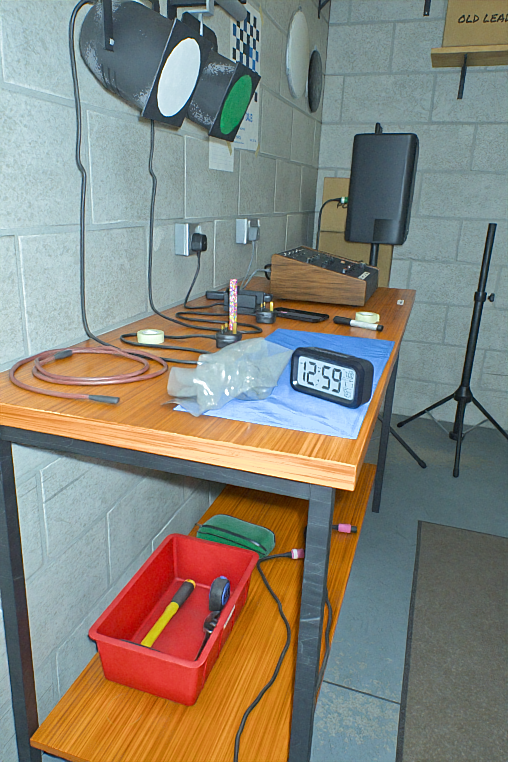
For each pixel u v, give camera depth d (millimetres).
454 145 2832
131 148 1265
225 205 1850
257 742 1088
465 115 2779
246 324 1353
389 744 1315
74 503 1237
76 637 1327
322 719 1368
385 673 1507
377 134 2216
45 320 1060
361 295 1621
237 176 1921
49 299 1063
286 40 2235
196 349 1115
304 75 2468
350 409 846
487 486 2525
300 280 1664
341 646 1590
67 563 1245
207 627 1339
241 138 1898
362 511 1898
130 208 1293
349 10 2808
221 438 729
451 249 2973
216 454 728
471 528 2193
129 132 1249
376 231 2312
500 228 2874
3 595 982
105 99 1150
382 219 2289
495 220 2872
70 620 1289
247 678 1228
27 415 809
